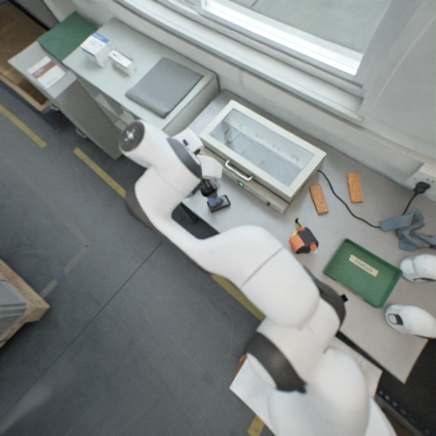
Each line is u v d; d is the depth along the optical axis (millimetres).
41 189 2273
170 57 1380
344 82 937
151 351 1680
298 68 1027
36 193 2265
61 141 2432
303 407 571
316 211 1044
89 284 1903
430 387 1446
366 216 1008
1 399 1744
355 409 451
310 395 497
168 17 1257
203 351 1634
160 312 1757
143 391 1610
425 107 762
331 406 461
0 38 2322
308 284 433
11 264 2058
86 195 2178
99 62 1405
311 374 462
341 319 497
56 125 2506
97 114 1876
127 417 1582
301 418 594
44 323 1854
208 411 1524
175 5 1238
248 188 1080
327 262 971
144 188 532
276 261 435
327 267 961
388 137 909
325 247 991
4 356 1825
